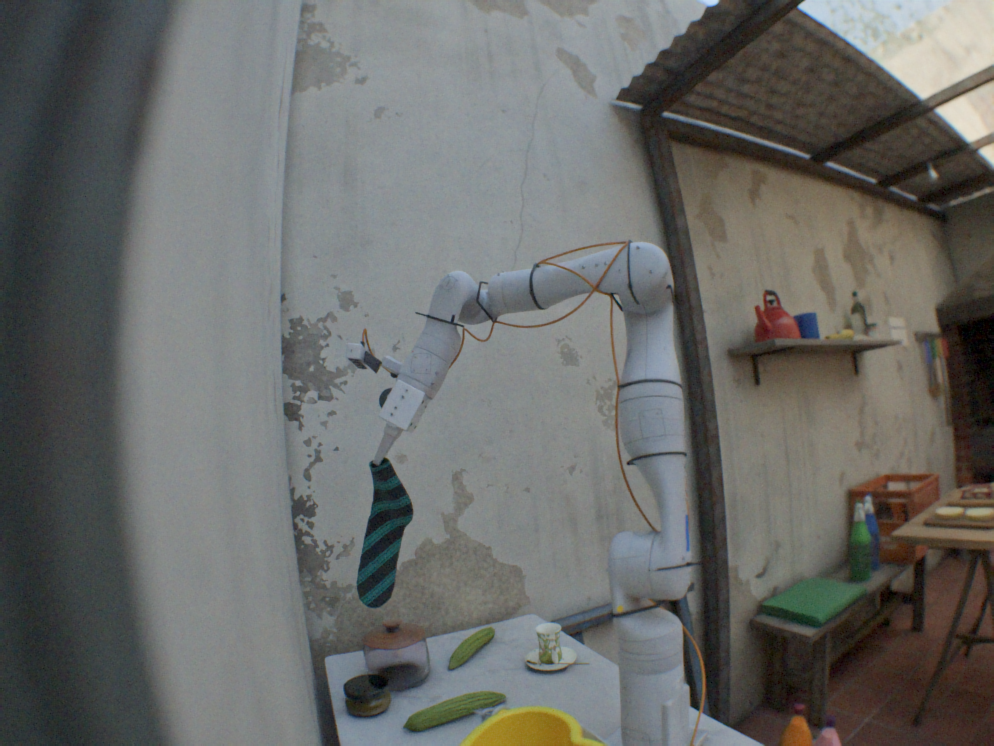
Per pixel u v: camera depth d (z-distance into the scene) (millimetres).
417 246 1280
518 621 1169
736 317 1753
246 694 158
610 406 1454
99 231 58
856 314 2052
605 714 705
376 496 785
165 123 98
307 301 1145
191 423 137
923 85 3276
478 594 1209
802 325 1734
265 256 530
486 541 1240
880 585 1542
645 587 582
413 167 1307
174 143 109
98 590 50
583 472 1385
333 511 1100
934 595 2026
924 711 1197
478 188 1380
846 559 1900
